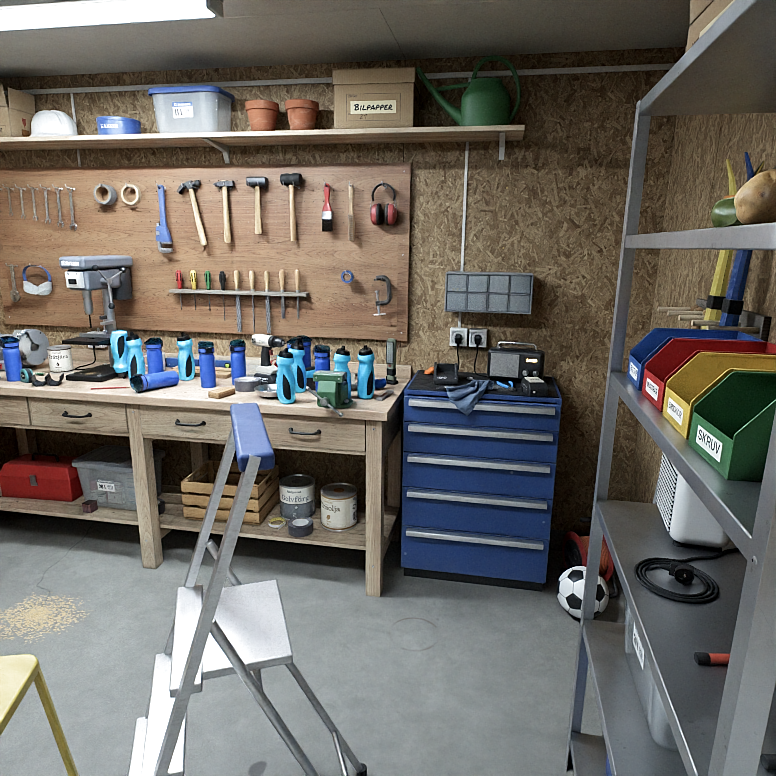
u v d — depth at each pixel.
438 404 2.496
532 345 2.845
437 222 2.789
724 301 1.616
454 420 2.536
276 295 2.941
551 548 3.083
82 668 2.186
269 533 2.791
